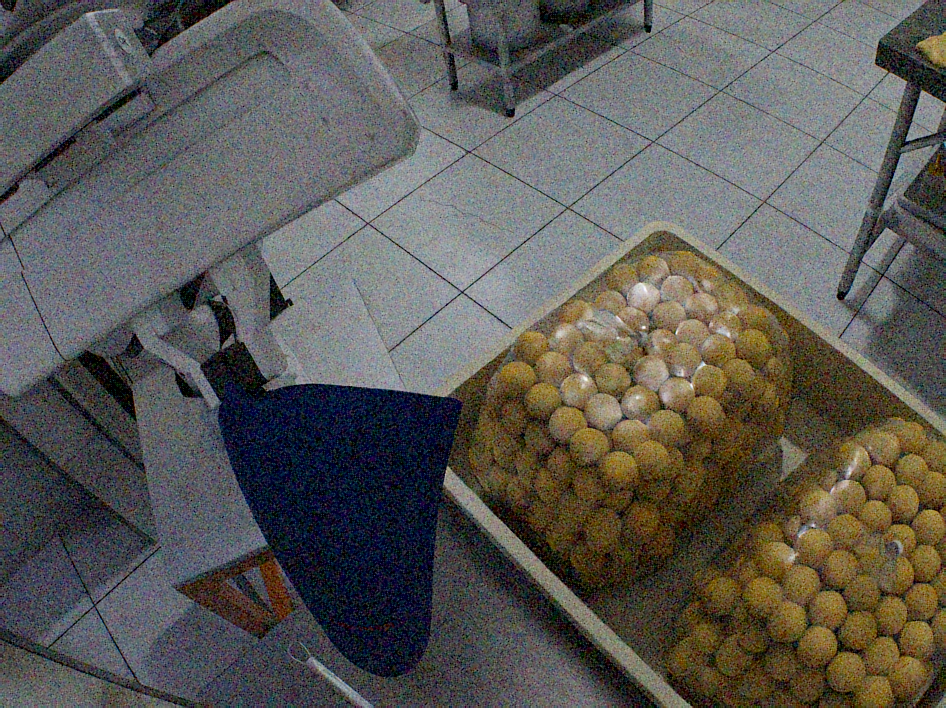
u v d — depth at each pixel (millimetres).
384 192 2270
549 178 2206
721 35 2633
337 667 610
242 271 230
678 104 2368
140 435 1026
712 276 566
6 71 182
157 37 223
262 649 627
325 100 206
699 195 2087
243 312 234
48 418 1206
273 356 247
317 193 216
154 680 1437
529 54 2273
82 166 196
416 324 1935
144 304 226
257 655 623
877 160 2107
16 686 347
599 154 2247
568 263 1990
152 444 1014
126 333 697
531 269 1994
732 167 2146
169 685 1428
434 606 635
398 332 1927
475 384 655
